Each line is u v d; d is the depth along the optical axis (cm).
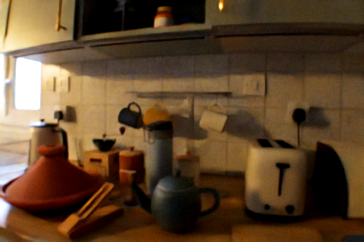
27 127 117.0
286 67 82.7
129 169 76.2
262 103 85.5
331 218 52.1
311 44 71.0
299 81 81.7
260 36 66.3
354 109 77.1
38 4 76.1
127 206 59.5
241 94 87.4
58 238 41.9
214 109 90.4
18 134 120.0
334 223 49.4
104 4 84.4
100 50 85.9
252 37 67.6
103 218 49.3
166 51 87.2
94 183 64.2
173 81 94.3
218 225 51.0
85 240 42.4
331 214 54.3
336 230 46.1
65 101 109.4
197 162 71.6
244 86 86.0
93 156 80.5
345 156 58.4
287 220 52.6
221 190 73.9
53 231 44.3
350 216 50.7
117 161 85.4
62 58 98.7
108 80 102.3
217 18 58.9
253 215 55.9
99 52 89.1
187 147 94.0
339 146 64.8
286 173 52.0
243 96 87.2
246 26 59.0
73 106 108.1
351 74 76.7
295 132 82.9
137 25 96.3
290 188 51.8
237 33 62.5
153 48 83.0
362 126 76.3
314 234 42.9
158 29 65.3
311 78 80.6
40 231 43.5
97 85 104.0
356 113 76.8
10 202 46.5
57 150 59.8
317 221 51.1
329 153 63.1
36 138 79.2
